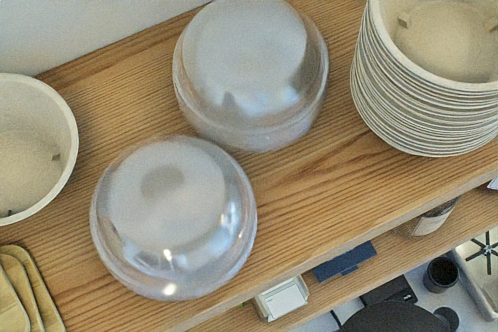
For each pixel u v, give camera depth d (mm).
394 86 648
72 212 780
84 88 829
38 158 798
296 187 788
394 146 782
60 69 837
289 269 759
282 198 784
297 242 768
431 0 708
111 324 740
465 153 801
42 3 743
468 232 1109
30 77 757
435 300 1684
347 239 769
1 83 761
